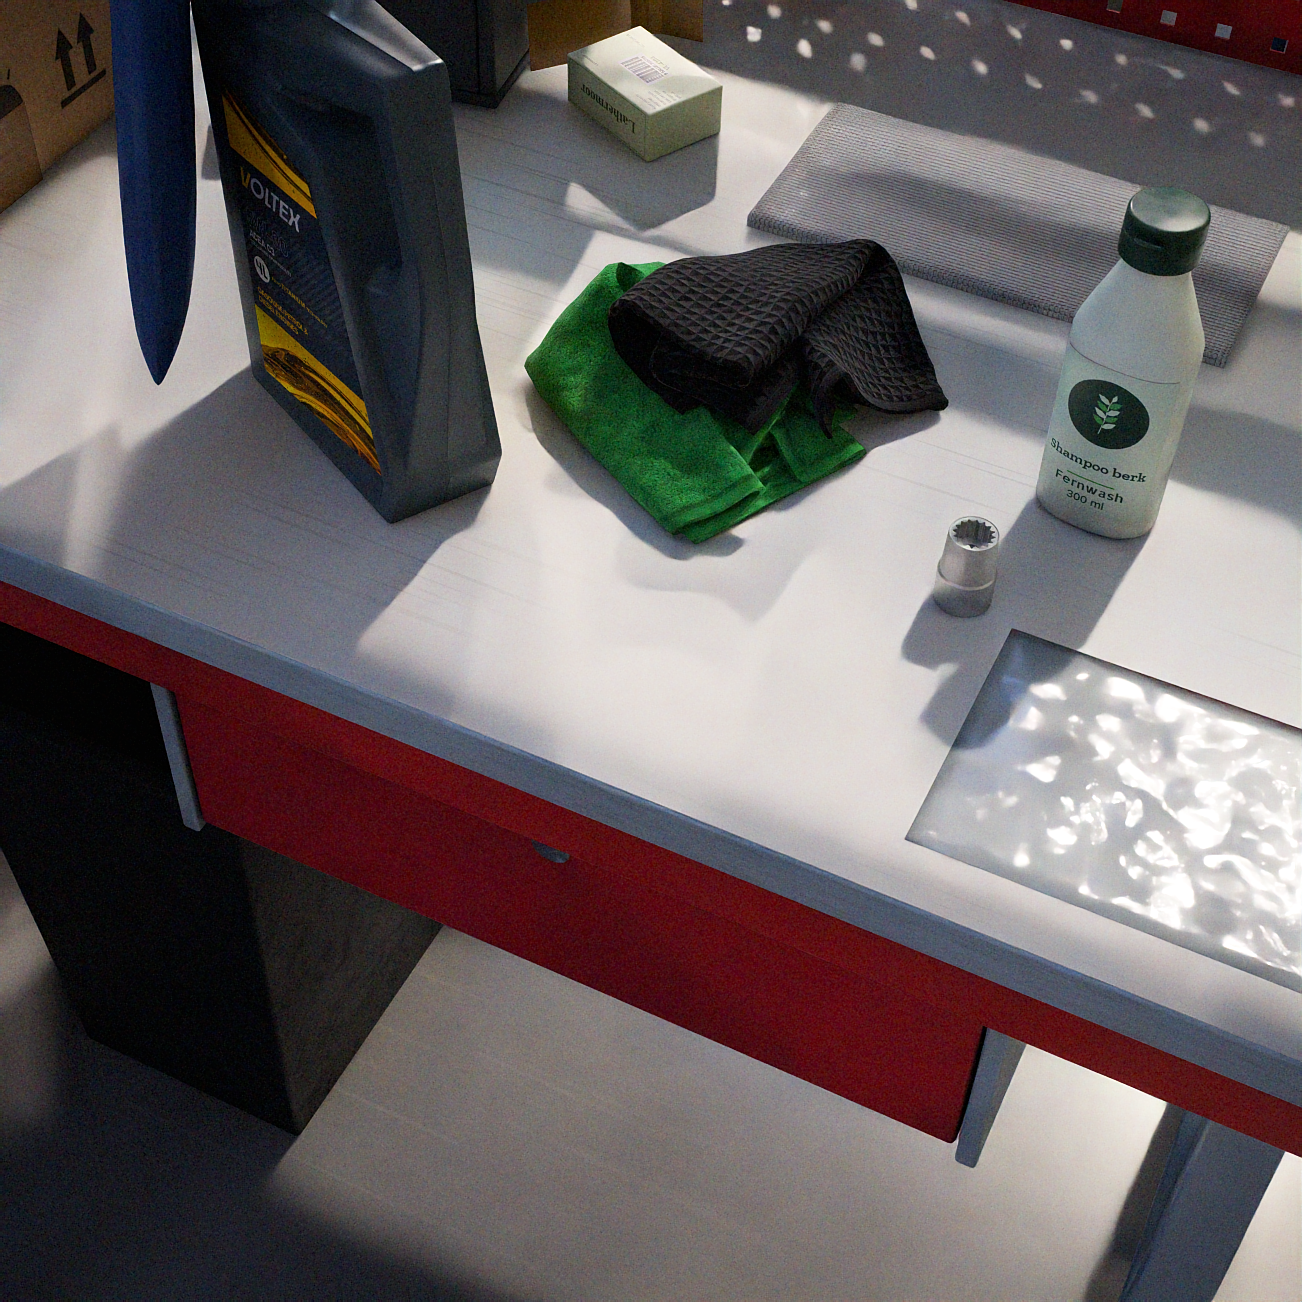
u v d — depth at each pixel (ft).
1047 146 4.322
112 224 4.072
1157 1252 3.709
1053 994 2.948
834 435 3.611
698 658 3.297
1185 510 3.558
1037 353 3.848
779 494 3.547
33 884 5.535
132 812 4.933
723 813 3.080
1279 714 3.237
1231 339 3.886
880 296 3.787
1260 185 4.236
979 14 4.684
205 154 4.245
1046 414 3.728
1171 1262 3.710
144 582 3.391
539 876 3.585
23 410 3.682
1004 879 3.005
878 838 3.053
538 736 3.177
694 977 3.575
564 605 3.373
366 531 3.485
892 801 3.102
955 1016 3.294
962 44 4.595
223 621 3.334
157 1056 6.030
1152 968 2.903
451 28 4.242
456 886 3.739
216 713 3.714
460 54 4.280
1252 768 3.160
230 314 3.884
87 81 4.198
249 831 3.956
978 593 3.329
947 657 3.308
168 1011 5.739
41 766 4.984
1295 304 3.963
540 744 3.166
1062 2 4.641
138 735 5.905
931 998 3.128
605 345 3.625
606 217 4.121
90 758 4.741
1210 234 4.116
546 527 3.500
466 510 3.525
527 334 3.860
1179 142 4.340
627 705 3.225
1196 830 3.075
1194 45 4.567
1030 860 3.030
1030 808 3.097
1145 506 3.435
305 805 3.791
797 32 4.618
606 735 3.181
